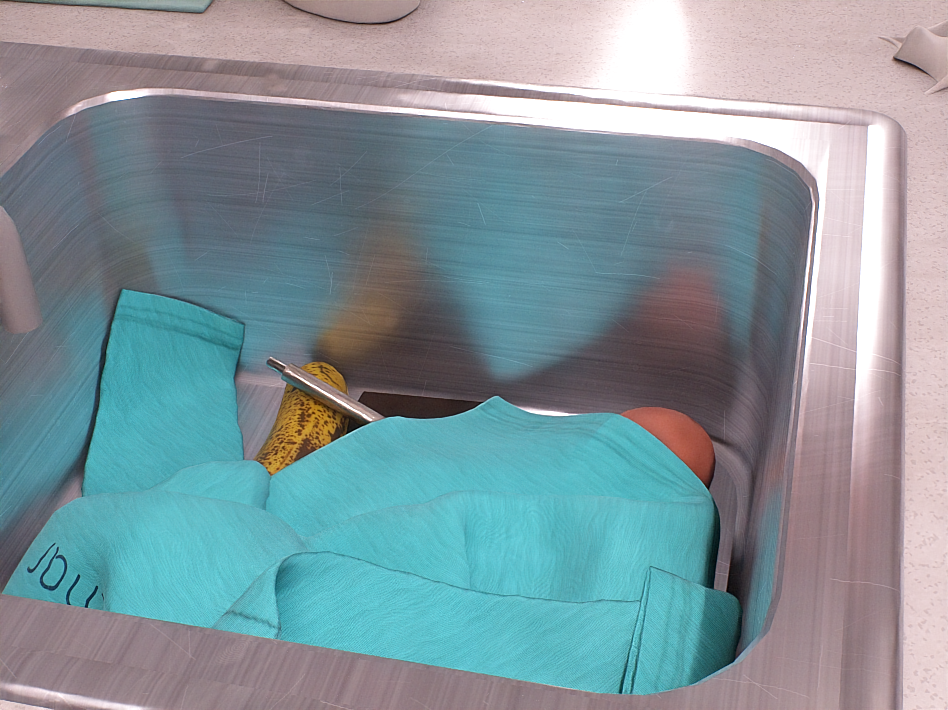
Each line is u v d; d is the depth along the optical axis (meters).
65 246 0.736
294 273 0.779
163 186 0.766
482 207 0.728
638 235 0.716
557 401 0.783
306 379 0.738
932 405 0.521
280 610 0.564
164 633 0.444
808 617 0.440
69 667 0.433
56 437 0.739
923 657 0.429
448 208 0.734
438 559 0.609
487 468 0.686
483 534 0.630
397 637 0.571
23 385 0.706
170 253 0.787
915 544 0.466
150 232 0.778
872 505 0.476
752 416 0.730
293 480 0.691
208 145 0.747
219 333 0.807
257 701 0.420
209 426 0.785
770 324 0.699
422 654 0.573
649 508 0.617
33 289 0.463
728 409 0.749
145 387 0.797
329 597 0.568
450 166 0.720
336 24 0.796
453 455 0.695
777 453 0.560
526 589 0.621
